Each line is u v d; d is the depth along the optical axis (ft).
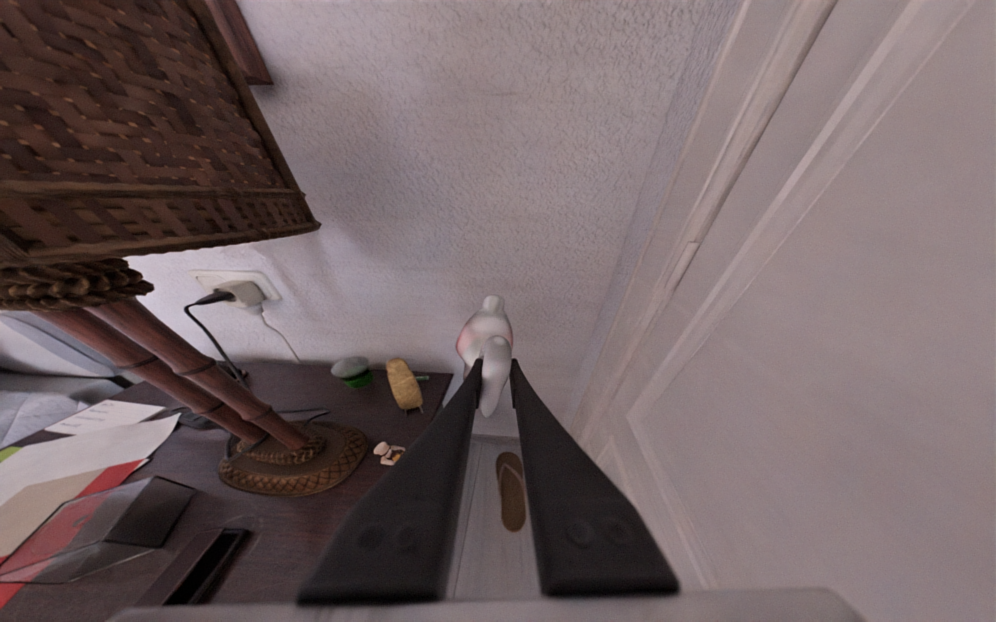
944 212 0.281
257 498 1.107
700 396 0.636
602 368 1.292
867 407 0.333
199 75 0.334
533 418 0.251
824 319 0.386
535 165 1.041
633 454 0.969
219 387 0.823
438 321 1.699
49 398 1.762
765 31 0.482
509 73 0.864
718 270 0.602
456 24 0.799
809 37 0.430
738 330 0.537
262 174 0.424
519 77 0.868
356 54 0.863
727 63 0.573
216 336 2.018
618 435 1.118
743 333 0.525
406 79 0.895
